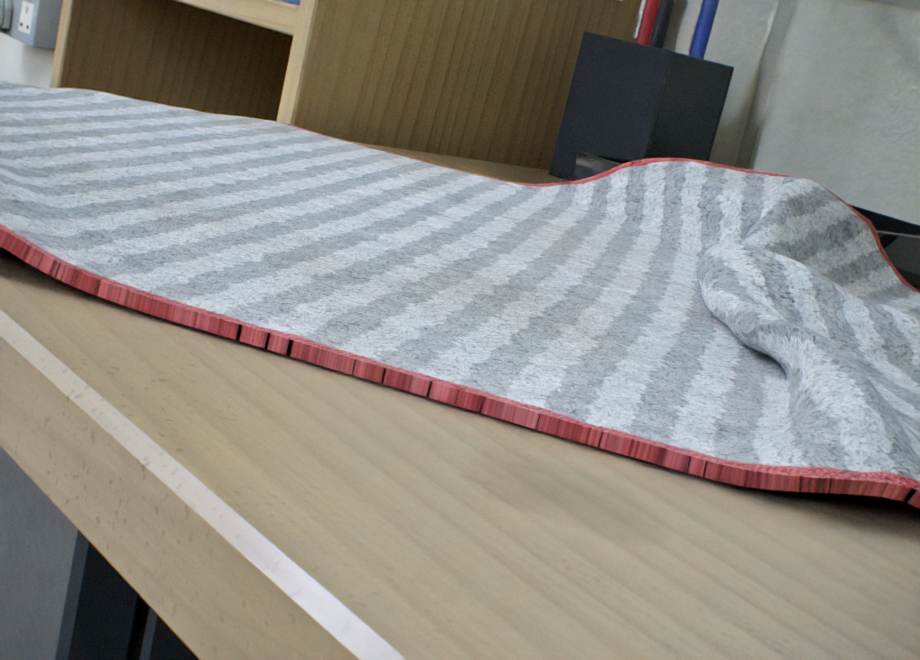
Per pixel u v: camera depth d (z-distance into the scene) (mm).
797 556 257
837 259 623
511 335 364
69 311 305
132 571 236
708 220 635
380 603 195
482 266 457
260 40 1139
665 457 292
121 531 239
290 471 239
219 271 358
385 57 810
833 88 864
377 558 210
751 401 354
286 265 385
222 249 387
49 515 292
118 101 662
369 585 200
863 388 322
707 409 334
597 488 269
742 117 921
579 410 306
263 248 401
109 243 360
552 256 513
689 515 266
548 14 880
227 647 210
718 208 637
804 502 292
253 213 454
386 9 799
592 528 246
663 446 293
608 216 664
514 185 711
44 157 466
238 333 311
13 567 307
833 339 451
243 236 412
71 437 257
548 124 912
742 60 923
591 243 571
